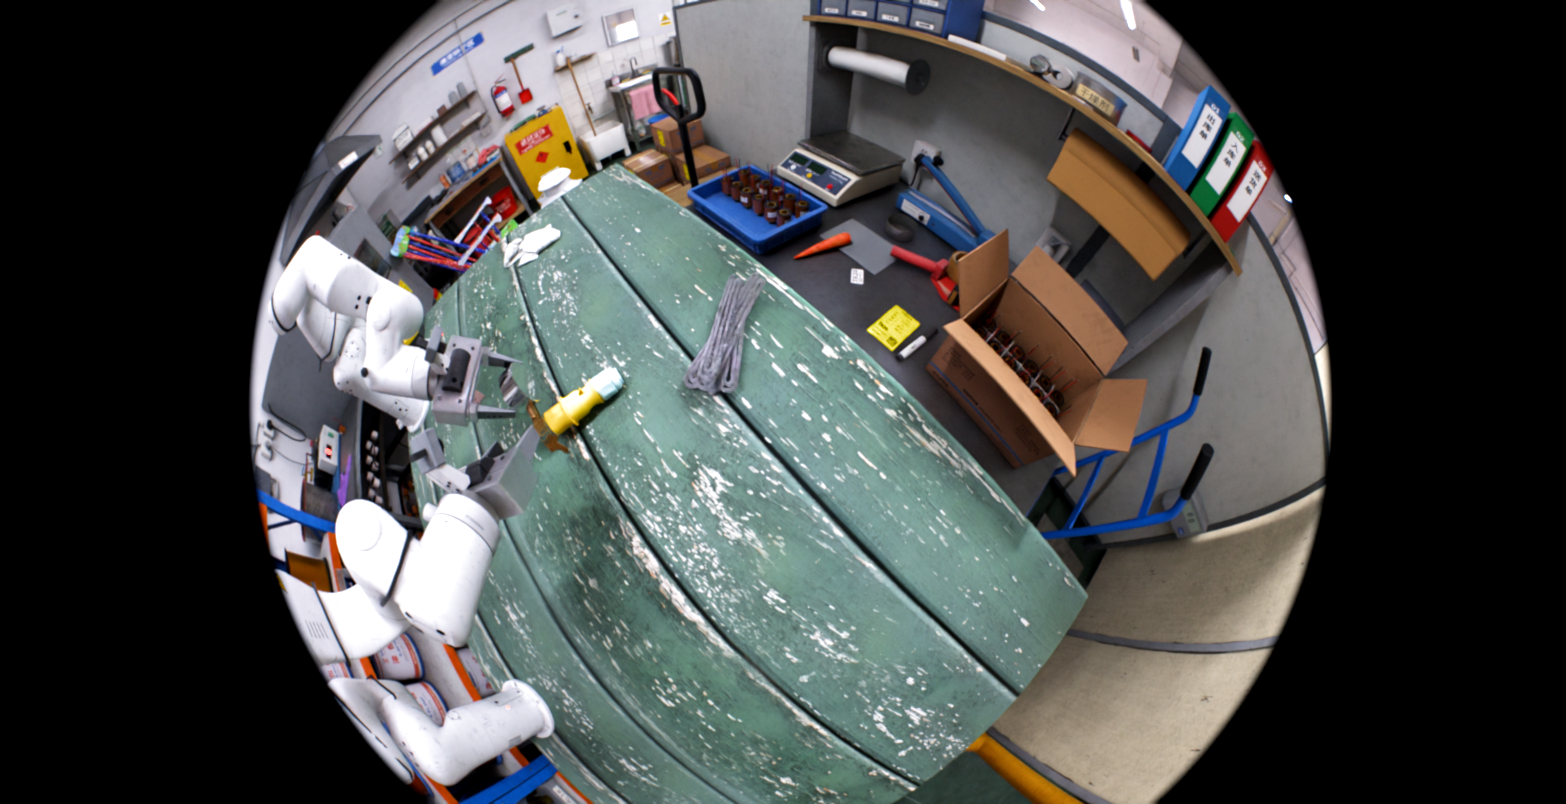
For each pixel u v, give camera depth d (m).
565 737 0.268
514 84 1.179
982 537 0.424
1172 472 0.600
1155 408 0.611
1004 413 0.539
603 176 0.801
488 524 0.208
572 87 1.654
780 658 0.364
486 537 0.199
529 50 0.962
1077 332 0.498
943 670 0.347
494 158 1.400
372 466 0.562
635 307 0.574
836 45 0.576
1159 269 0.345
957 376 0.599
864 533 0.431
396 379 0.218
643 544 0.420
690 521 0.435
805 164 0.870
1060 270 0.508
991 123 0.571
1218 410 0.368
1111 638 0.626
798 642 0.373
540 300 0.594
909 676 0.348
